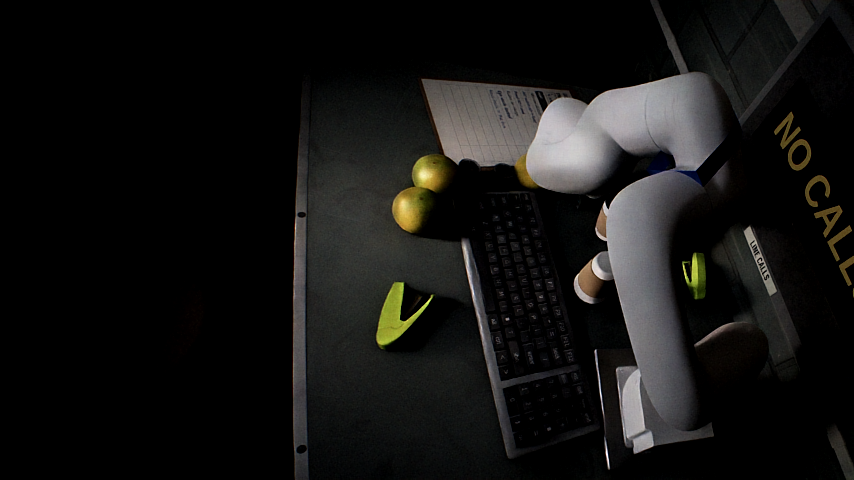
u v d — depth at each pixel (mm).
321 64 702
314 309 545
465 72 853
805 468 778
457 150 758
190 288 665
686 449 713
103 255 621
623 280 402
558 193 834
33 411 512
